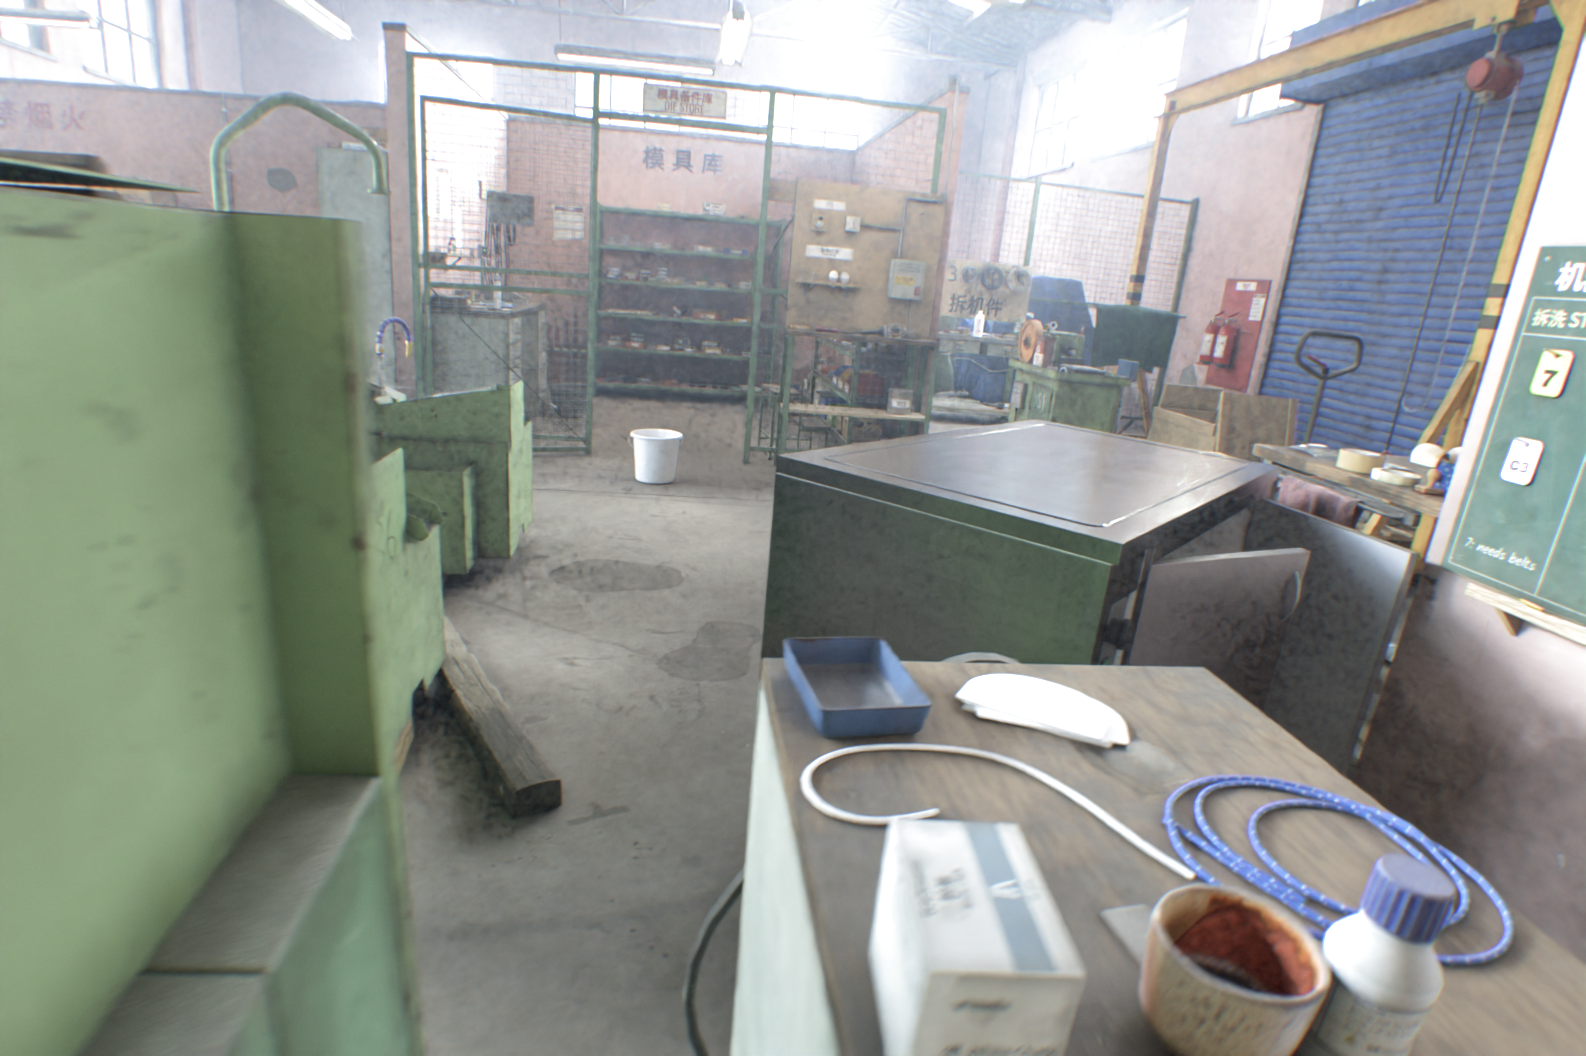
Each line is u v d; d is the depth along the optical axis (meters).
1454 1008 0.419
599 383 7.955
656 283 7.723
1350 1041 0.363
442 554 3.042
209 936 0.350
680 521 4.251
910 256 5.336
